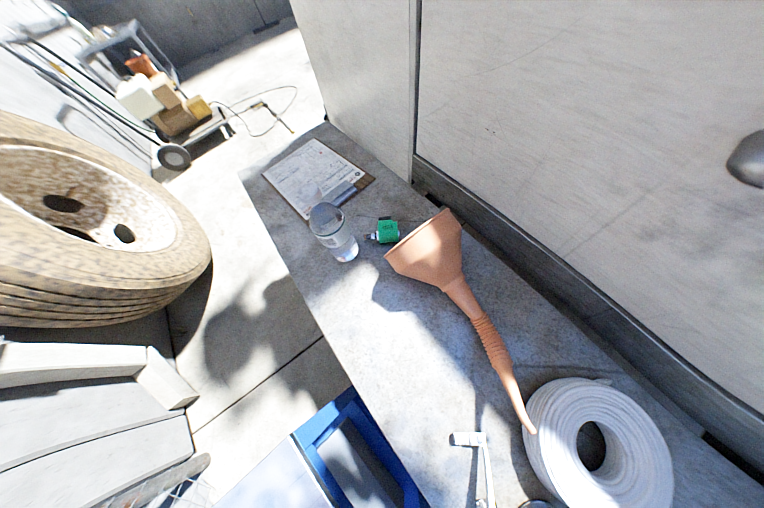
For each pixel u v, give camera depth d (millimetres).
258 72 2530
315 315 402
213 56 3351
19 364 446
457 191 406
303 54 2580
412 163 478
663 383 251
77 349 565
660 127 140
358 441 570
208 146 1836
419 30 263
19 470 415
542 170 246
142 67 2232
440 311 372
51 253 489
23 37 1004
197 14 3093
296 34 3105
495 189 328
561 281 318
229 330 986
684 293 183
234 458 735
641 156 160
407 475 550
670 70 120
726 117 113
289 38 3056
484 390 307
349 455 518
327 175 573
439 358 337
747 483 212
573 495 199
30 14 1481
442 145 366
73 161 761
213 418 816
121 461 551
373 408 318
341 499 282
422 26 252
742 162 101
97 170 846
